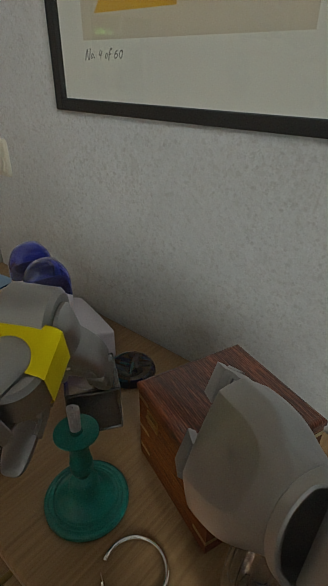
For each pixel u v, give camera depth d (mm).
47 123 742
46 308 284
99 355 380
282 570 168
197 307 667
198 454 243
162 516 466
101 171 694
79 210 780
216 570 416
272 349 596
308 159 455
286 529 166
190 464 247
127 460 532
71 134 709
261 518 187
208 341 681
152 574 413
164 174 603
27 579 410
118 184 679
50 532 451
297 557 187
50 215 856
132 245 716
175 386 472
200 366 503
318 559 151
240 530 196
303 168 463
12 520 464
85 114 666
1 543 442
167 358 715
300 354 566
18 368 257
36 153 802
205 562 423
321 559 150
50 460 534
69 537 439
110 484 488
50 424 587
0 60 763
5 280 955
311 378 569
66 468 512
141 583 406
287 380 599
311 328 537
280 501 173
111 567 419
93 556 429
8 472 302
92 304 882
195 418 429
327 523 156
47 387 276
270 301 565
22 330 278
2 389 250
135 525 457
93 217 759
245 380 245
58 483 494
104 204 723
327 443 553
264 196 509
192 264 636
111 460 533
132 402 623
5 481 507
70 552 433
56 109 710
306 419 427
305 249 499
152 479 508
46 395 279
